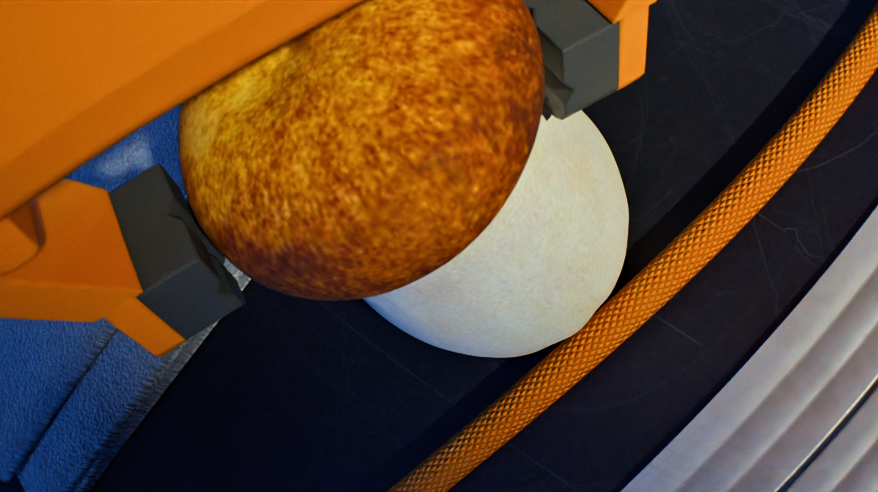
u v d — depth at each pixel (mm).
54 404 199
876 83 137
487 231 106
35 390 204
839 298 129
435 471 149
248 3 55
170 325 98
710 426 133
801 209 139
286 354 185
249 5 56
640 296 141
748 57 153
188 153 96
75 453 195
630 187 157
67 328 205
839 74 134
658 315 146
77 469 193
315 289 91
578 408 148
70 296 82
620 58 102
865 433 119
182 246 92
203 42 56
